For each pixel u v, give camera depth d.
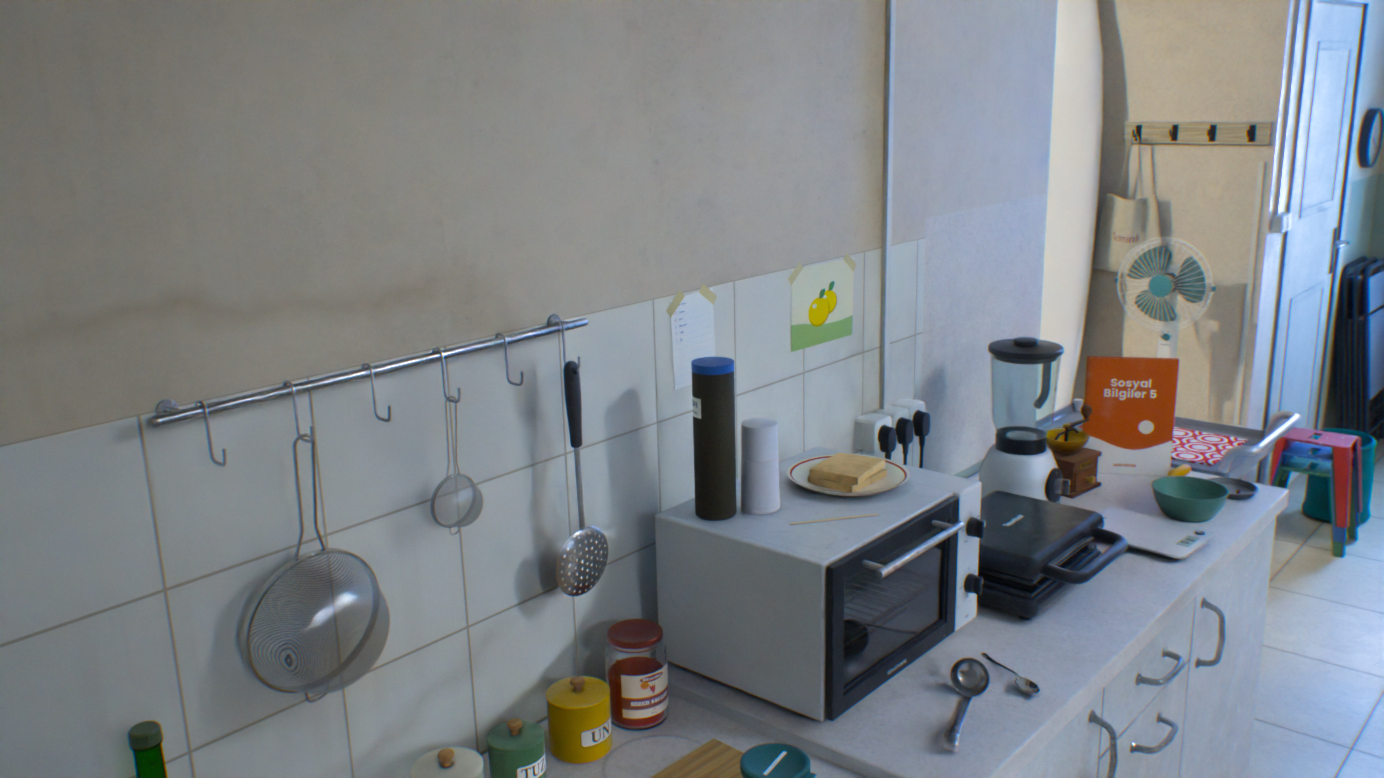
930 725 1.677
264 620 1.317
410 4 1.401
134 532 1.242
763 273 2.010
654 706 1.714
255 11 1.257
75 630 1.210
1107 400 2.662
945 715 1.702
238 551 1.337
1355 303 5.237
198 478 1.288
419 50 1.420
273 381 1.339
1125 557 2.238
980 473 2.444
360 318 1.414
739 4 1.856
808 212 2.083
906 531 1.734
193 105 1.222
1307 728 3.248
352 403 1.423
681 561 1.780
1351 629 3.811
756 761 1.467
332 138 1.349
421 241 1.464
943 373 2.556
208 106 1.234
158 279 1.221
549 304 1.644
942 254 2.473
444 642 1.591
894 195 2.293
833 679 1.637
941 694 1.760
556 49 1.584
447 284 1.505
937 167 2.403
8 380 1.126
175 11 1.193
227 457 1.310
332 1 1.323
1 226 1.101
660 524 1.793
